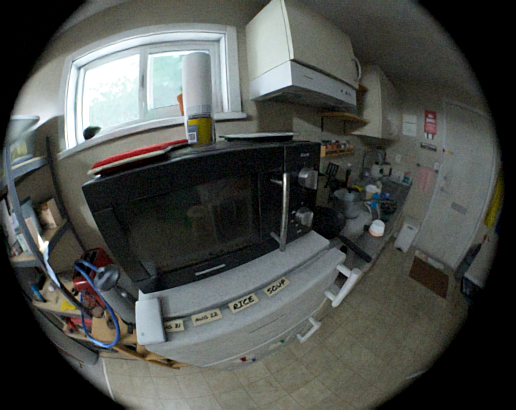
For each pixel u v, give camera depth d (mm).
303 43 351
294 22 303
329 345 649
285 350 693
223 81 601
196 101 341
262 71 512
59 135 249
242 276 295
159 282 223
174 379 373
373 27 381
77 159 351
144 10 216
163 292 241
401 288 854
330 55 418
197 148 288
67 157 314
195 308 218
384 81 743
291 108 786
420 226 1195
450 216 732
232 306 226
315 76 443
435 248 920
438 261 820
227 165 223
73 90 243
